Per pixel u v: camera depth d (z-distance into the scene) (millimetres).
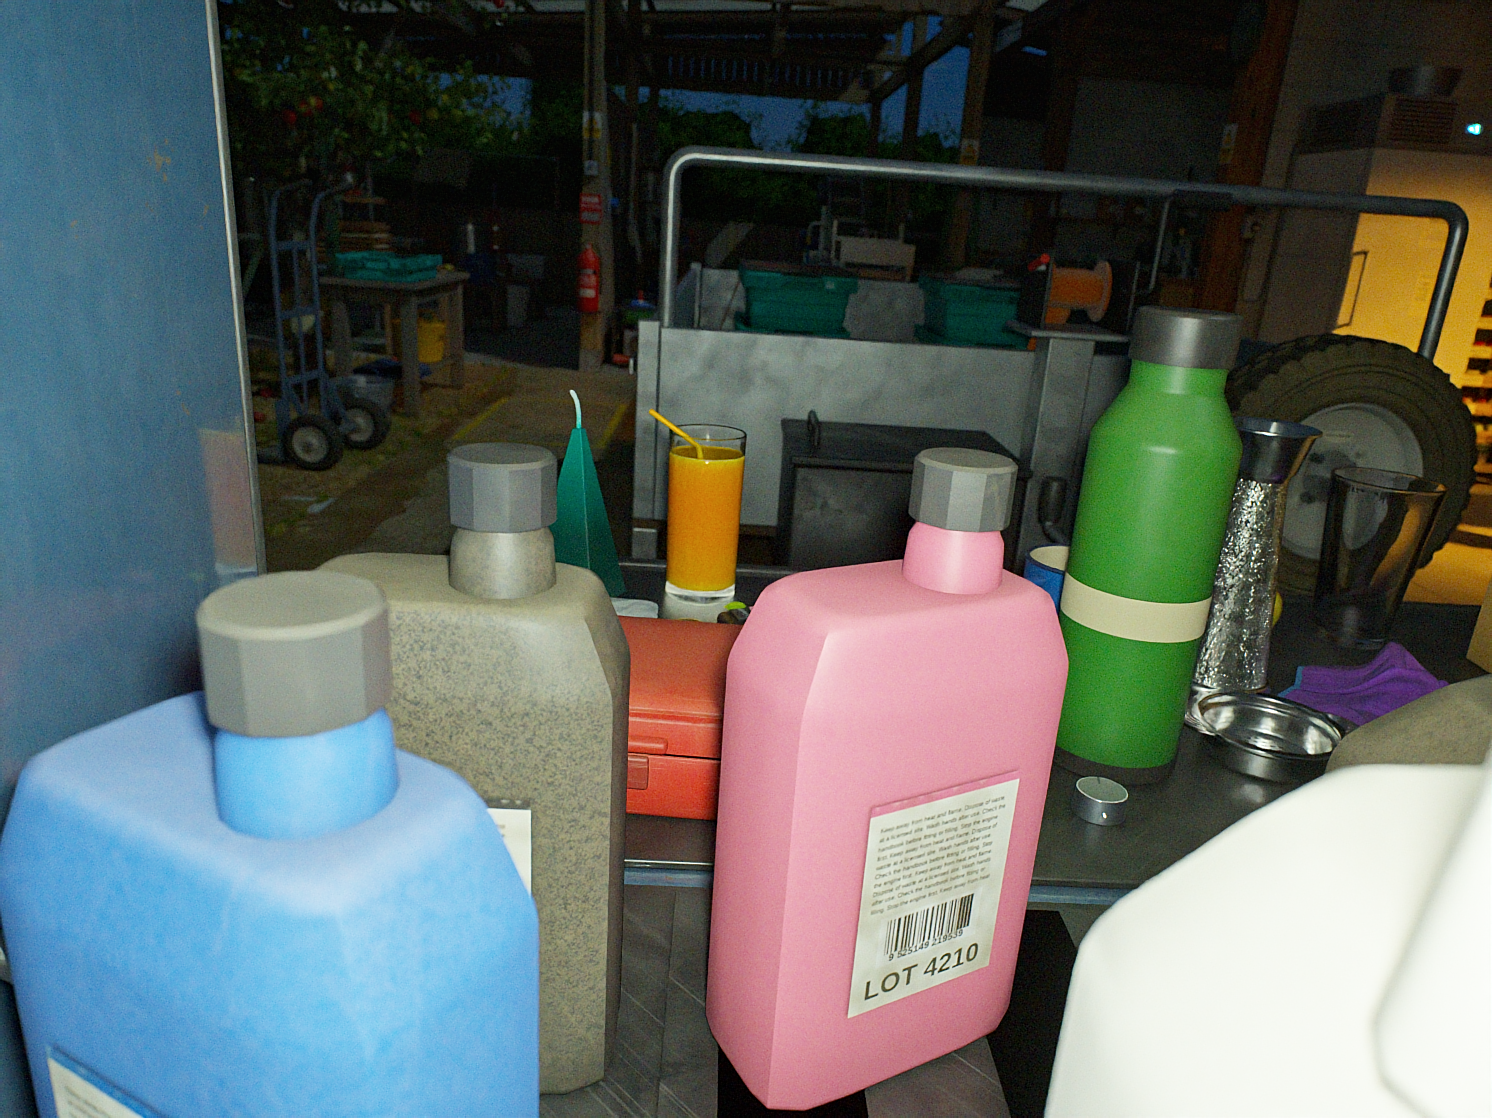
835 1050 375
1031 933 488
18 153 301
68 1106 236
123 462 363
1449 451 1732
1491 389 6019
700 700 566
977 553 355
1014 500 1573
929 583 360
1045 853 577
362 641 201
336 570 351
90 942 214
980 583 359
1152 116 8929
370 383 5243
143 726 242
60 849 217
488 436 5335
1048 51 12151
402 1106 202
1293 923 120
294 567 3301
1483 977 88
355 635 199
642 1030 419
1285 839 130
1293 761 658
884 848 352
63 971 222
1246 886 130
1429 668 882
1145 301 8927
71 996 223
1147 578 612
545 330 10029
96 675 354
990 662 354
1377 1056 102
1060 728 669
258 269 10392
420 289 5642
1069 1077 153
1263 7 5328
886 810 347
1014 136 12354
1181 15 8694
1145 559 609
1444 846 125
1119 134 8970
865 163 1763
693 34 12105
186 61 389
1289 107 5543
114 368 354
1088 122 8934
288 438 4372
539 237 12616
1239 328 587
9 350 302
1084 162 9037
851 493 1564
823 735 329
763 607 356
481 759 337
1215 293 5842
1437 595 3829
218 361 427
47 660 327
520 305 10144
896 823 351
